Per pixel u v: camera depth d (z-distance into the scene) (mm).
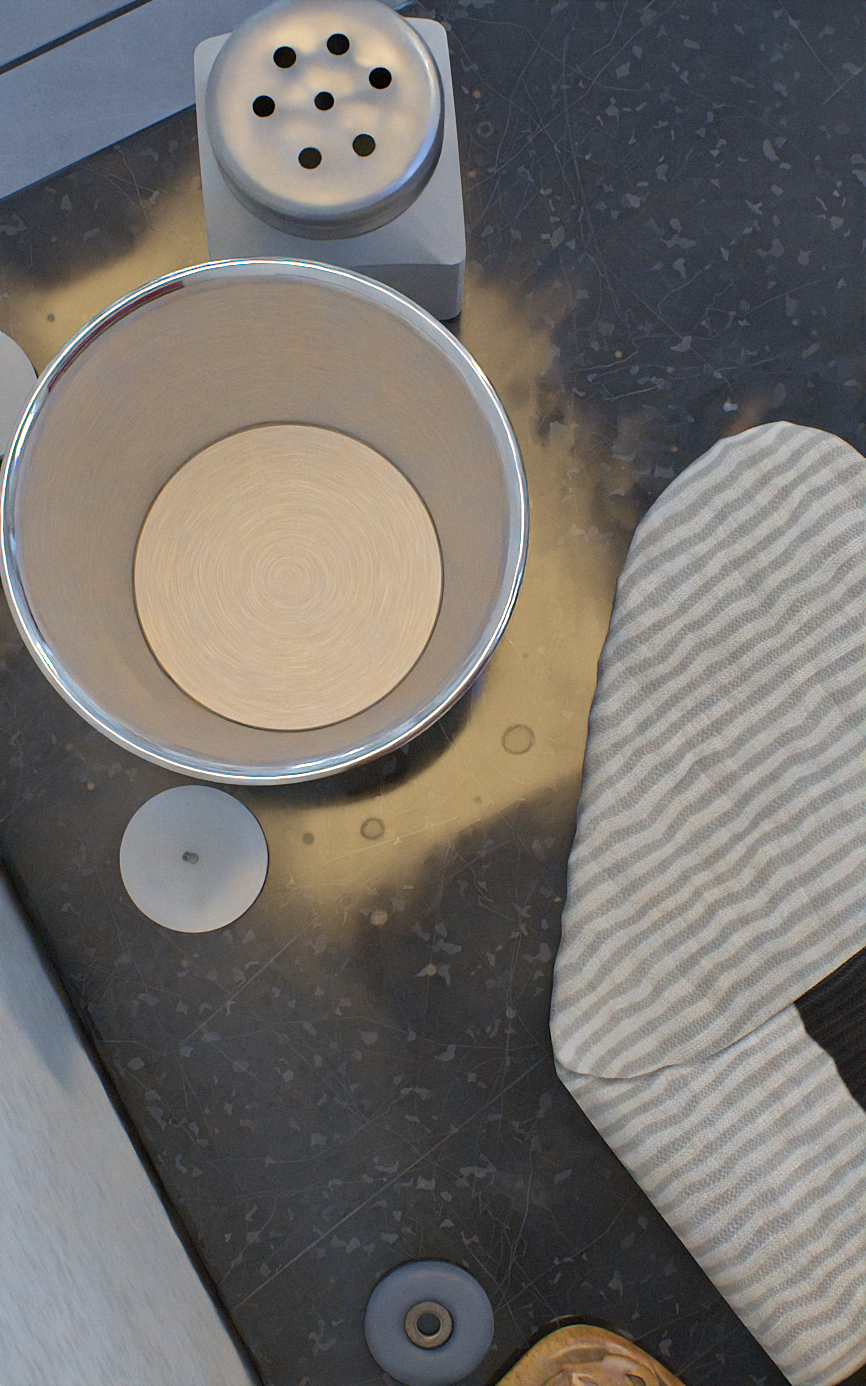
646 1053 592
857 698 596
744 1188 580
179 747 494
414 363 515
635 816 595
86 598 544
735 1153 580
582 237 606
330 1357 592
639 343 605
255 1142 595
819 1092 587
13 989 547
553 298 605
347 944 598
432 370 509
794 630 596
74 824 599
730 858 595
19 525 497
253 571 593
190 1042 596
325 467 594
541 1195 594
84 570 547
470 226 606
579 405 604
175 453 585
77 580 539
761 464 599
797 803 595
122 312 497
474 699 601
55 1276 445
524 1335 593
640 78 608
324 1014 597
